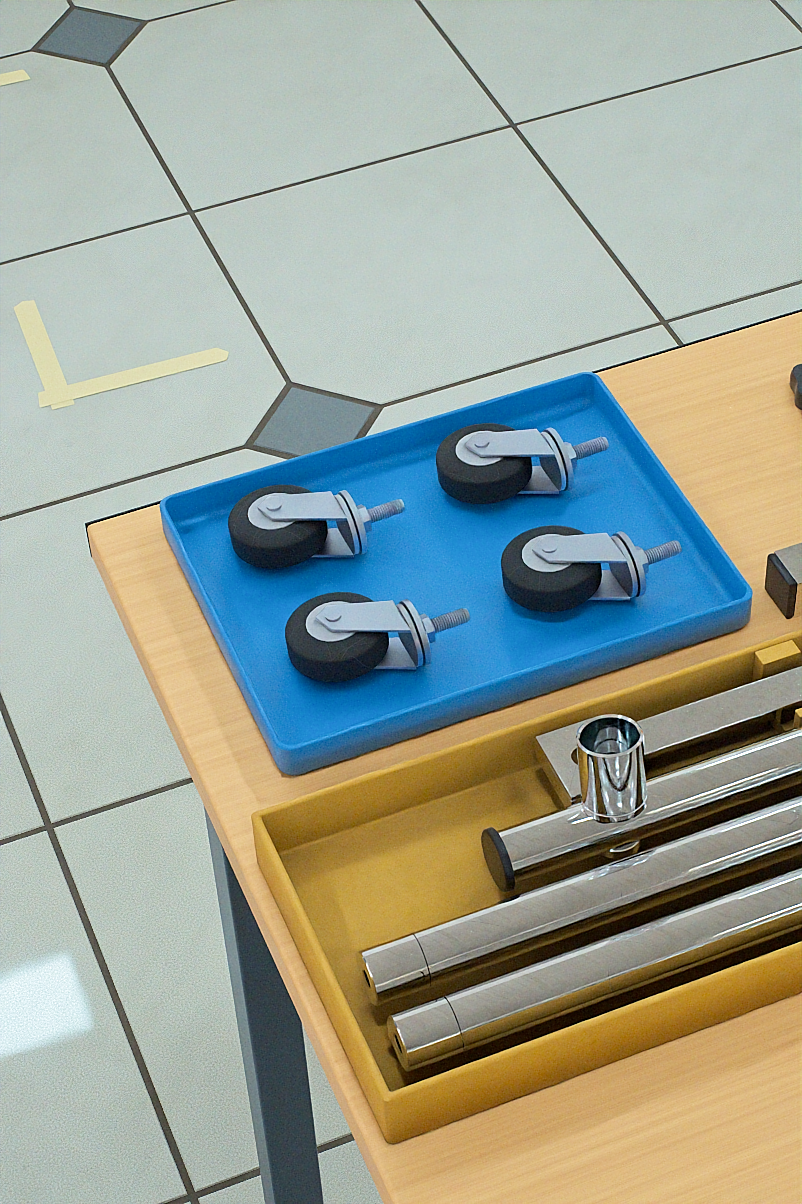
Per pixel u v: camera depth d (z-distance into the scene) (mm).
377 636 1173
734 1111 1013
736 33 2967
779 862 1098
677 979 1056
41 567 2368
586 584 1197
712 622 1190
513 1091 1016
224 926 1487
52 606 2330
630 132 2832
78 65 2975
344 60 2960
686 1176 993
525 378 2535
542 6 3026
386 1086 989
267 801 1140
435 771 1116
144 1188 1885
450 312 2615
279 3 3055
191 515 1269
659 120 2847
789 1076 1024
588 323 2594
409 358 2565
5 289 2673
